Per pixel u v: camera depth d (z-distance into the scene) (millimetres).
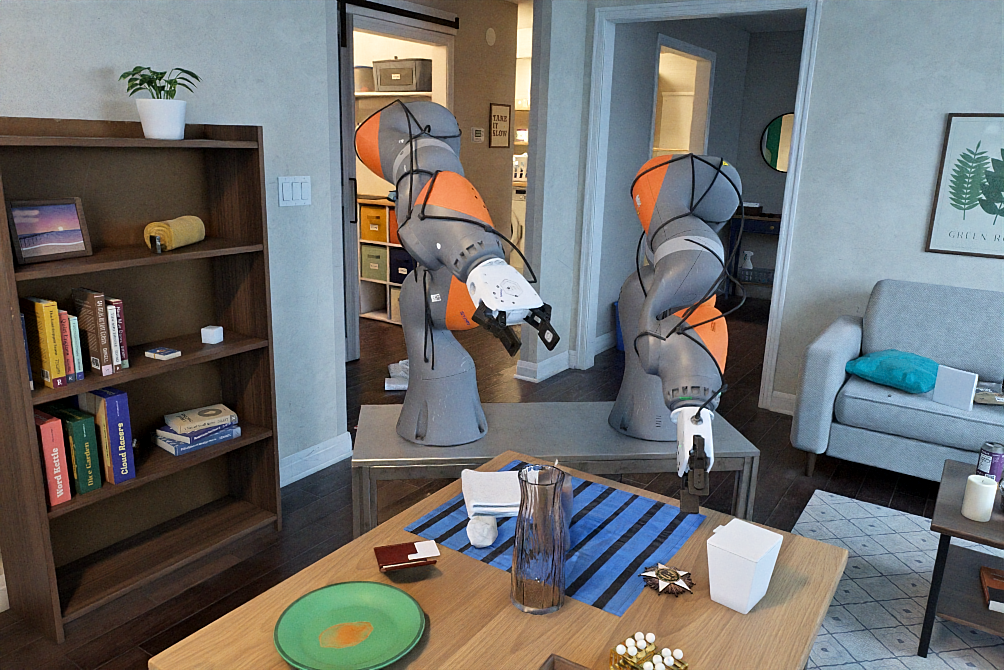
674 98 7349
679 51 5600
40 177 2127
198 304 2623
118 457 2196
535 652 996
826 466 3461
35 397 1953
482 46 5518
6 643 2109
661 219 1496
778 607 1110
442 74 5245
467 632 1032
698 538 1298
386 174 1521
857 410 3106
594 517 1357
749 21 6251
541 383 4514
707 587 1155
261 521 2674
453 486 1463
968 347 3308
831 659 2143
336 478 3184
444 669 959
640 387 1947
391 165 1480
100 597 2214
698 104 6278
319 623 1033
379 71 5533
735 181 1543
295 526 2785
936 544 2791
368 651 980
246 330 2615
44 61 2108
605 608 1093
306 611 1043
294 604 1046
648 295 1435
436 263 1319
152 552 2457
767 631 1054
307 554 2602
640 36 4979
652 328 1367
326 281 3143
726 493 3160
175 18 2406
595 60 4351
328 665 939
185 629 2192
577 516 1359
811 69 3730
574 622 1061
